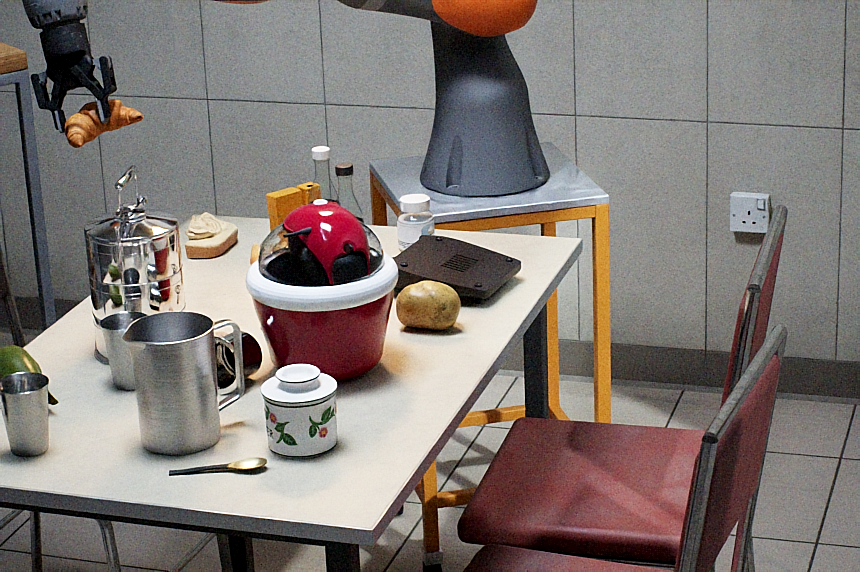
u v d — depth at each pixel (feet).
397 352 9.806
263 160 15.752
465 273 10.440
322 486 8.447
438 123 12.068
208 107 15.737
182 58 15.657
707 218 14.801
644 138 14.735
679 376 15.312
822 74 14.159
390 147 15.382
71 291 16.727
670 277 15.053
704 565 8.250
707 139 14.589
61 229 16.545
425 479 12.234
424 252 10.634
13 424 8.763
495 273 10.478
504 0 11.511
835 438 14.380
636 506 10.176
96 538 13.397
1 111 16.329
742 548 9.280
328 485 8.453
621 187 14.923
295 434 8.662
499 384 15.571
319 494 8.376
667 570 9.545
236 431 9.007
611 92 14.689
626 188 14.914
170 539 13.346
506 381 15.620
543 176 12.136
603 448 10.840
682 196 14.801
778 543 12.929
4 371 9.303
